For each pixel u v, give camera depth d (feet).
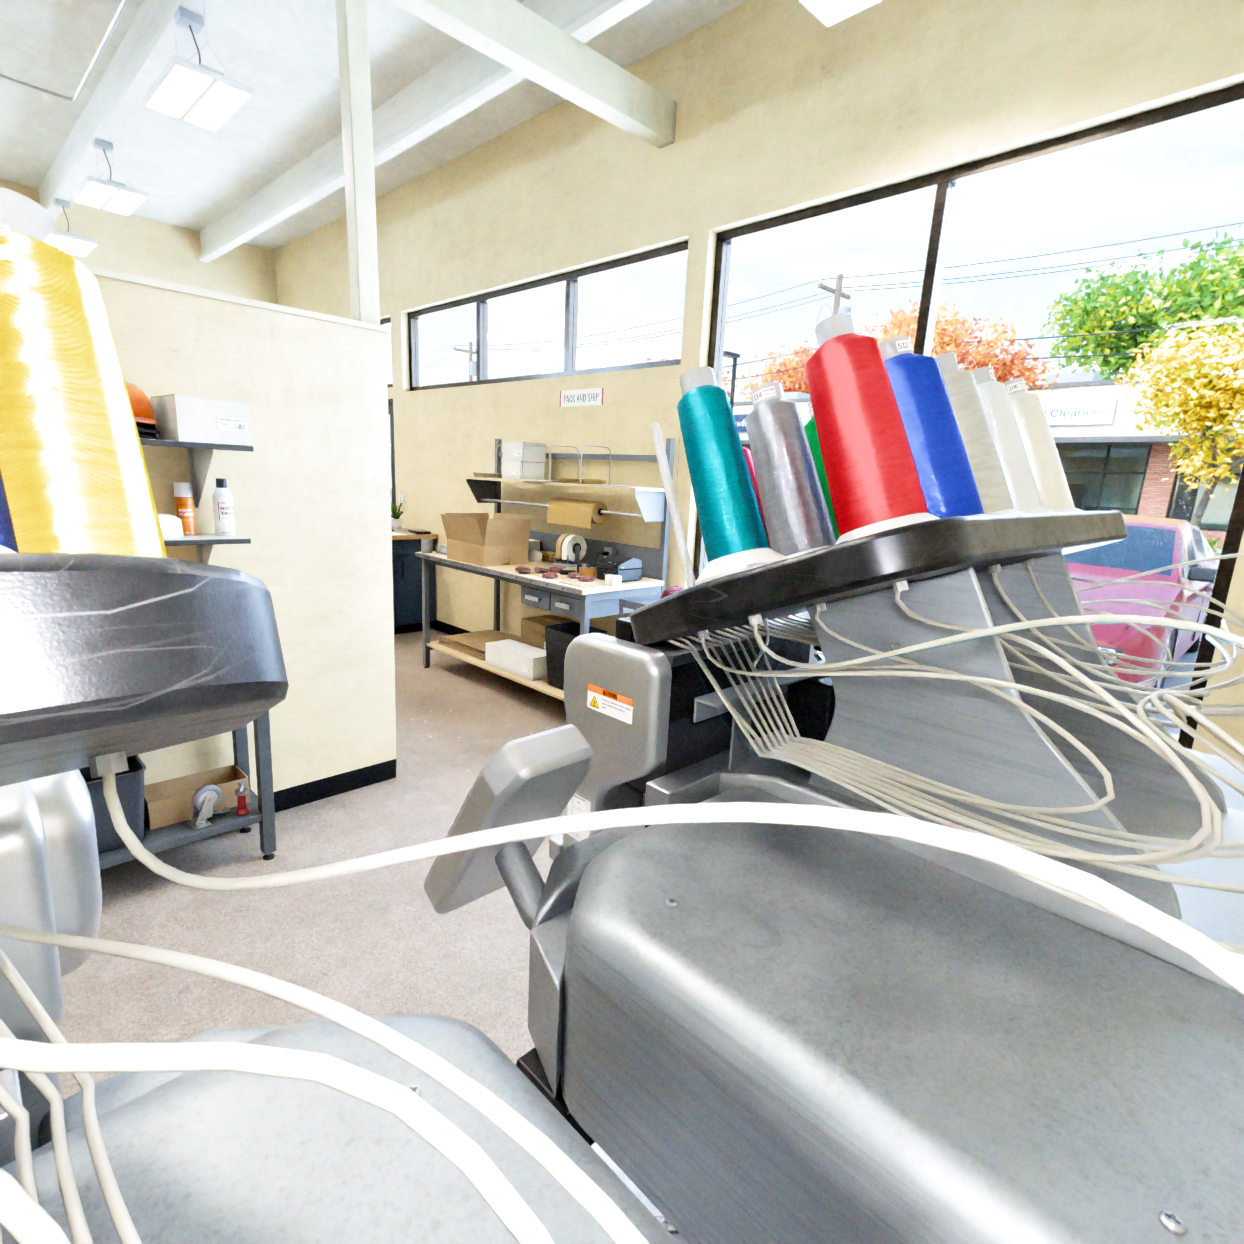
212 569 0.428
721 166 12.580
